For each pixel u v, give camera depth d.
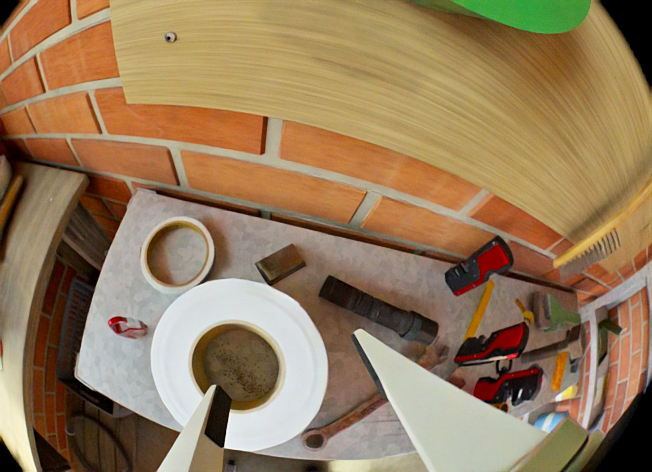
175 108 0.195
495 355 0.202
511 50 0.079
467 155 0.161
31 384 0.288
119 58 0.114
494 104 0.117
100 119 0.204
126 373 0.189
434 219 0.285
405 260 0.325
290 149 0.232
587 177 0.120
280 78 0.139
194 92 0.150
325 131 0.208
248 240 0.296
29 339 0.140
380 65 0.121
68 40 0.093
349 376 0.243
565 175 0.134
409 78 0.123
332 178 0.262
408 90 0.131
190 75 0.137
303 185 0.275
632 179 0.072
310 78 0.137
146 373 0.198
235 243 0.291
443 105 0.132
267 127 0.215
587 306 0.445
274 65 0.131
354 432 0.211
